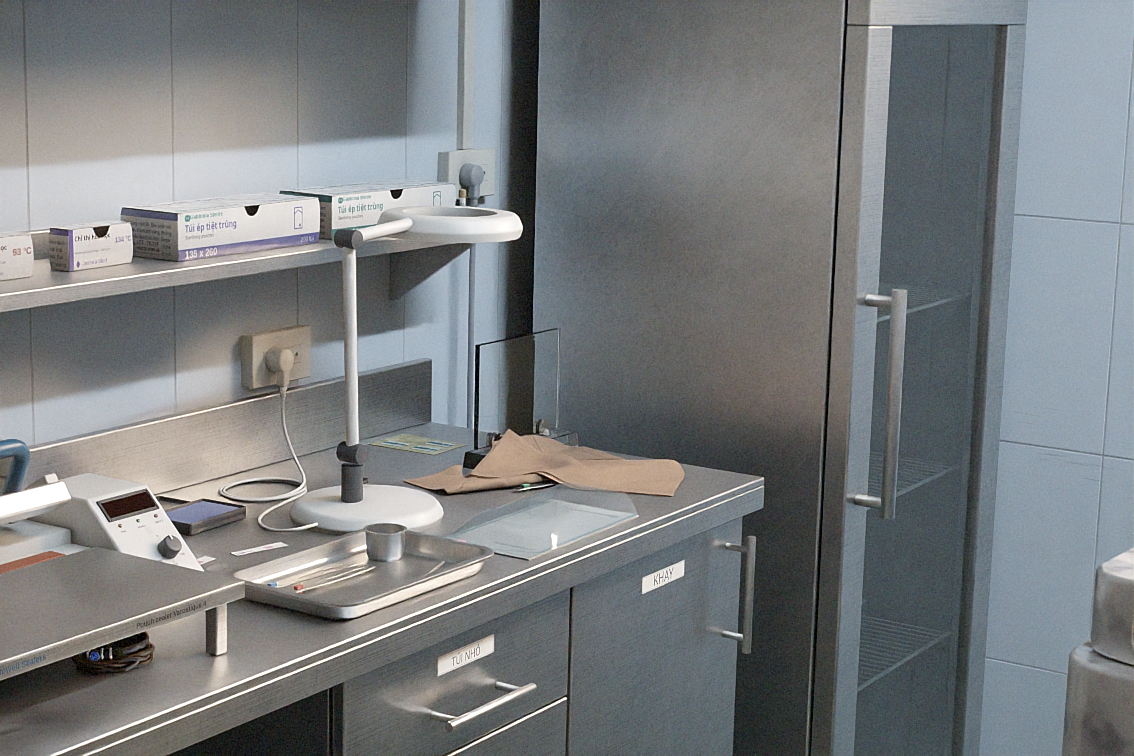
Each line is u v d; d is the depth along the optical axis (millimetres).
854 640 3151
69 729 1880
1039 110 3544
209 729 1990
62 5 2517
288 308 2939
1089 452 3582
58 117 2534
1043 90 3536
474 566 2386
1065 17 3497
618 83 3170
